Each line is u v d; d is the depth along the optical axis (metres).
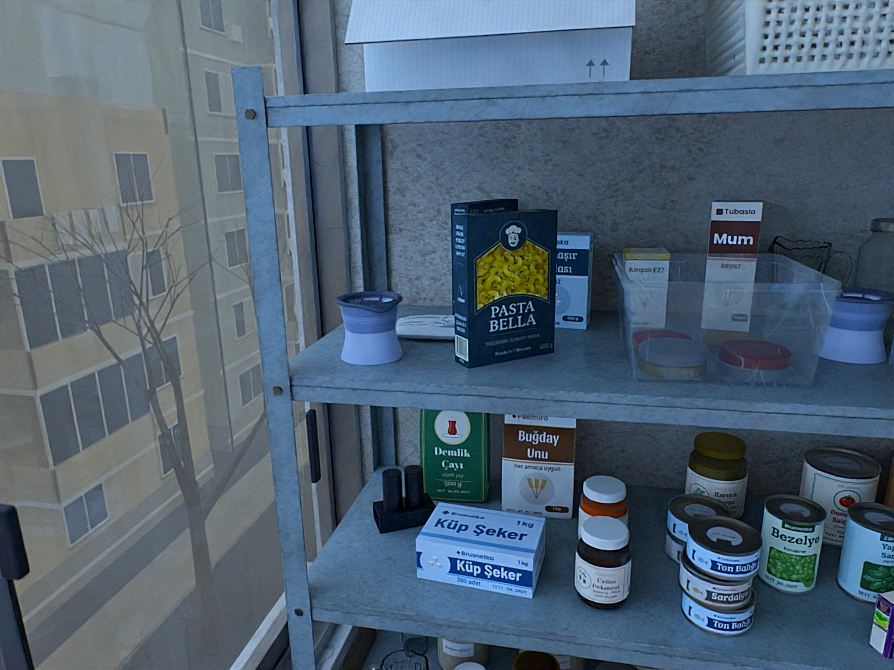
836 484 0.959
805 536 0.852
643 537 1.017
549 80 0.727
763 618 0.835
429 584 0.915
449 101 0.669
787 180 1.003
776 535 0.872
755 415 0.690
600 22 0.644
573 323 0.989
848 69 0.654
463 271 0.786
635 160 1.042
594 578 0.839
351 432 1.265
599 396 0.721
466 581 0.906
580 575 0.857
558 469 1.048
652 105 0.630
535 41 0.719
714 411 0.698
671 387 0.733
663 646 0.791
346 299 0.869
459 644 1.171
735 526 0.841
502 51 0.730
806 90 0.599
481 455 1.099
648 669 1.092
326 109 0.699
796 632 0.809
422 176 1.122
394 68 0.759
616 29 0.698
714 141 1.010
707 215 1.042
